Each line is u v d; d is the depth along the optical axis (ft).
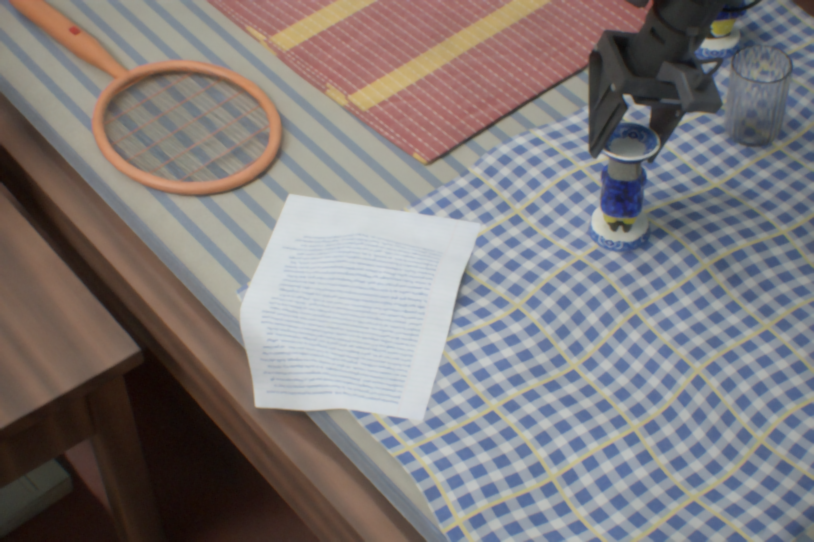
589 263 5.499
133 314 6.076
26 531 6.839
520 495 4.849
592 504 4.819
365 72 6.189
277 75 6.237
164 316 5.722
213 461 7.063
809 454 4.920
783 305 5.342
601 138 5.233
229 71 6.174
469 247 5.562
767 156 5.839
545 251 5.545
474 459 4.945
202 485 6.976
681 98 4.914
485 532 4.761
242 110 6.102
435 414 5.070
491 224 5.642
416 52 6.274
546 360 5.209
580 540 4.733
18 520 6.836
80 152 6.036
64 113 6.131
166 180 5.780
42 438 5.807
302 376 5.226
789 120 5.969
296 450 5.298
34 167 6.279
